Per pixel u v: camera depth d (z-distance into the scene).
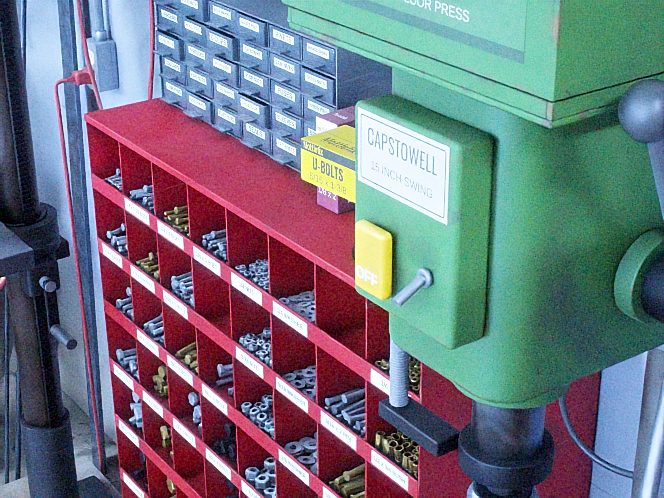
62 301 3.249
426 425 0.966
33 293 2.347
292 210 1.667
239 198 1.705
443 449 0.950
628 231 0.825
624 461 1.634
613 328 0.853
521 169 0.754
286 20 1.751
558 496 1.664
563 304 0.813
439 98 0.782
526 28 0.655
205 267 1.866
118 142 1.955
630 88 0.655
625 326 0.860
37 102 3.030
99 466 3.096
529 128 0.744
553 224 0.780
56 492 2.585
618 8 0.657
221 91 1.913
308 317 1.635
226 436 2.009
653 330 0.880
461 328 0.789
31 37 2.954
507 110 0.688
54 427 2.525
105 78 2.592
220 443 1.962
